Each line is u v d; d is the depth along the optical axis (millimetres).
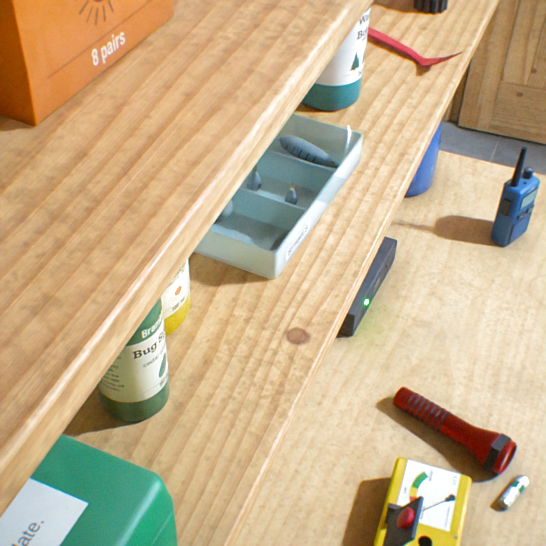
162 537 512
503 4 2819
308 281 749
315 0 480
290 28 456
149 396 619
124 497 488
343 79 915
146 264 322
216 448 621
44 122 387
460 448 1096
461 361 1202
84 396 298
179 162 368
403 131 919
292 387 664
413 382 1172
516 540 1006
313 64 444
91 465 503
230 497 593
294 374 673
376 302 1281
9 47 361
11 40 358
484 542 1003
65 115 392
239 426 636
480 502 1041
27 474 275
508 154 3070
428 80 994
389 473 1067
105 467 502
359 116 937
